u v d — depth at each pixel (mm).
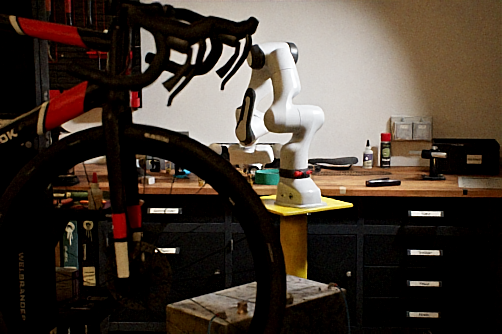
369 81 4950
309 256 4413
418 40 4902
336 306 2745
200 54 1912
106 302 3111
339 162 4830
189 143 2153
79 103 2182
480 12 4862
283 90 3962
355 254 4397
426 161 4991
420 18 4885
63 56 5006
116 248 2181
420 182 4488
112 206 2170
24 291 2941
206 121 5039
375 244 4384
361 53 4931
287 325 2615
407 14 4886
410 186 4384
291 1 4914
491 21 4865
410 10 4883
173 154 2170
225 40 2317
